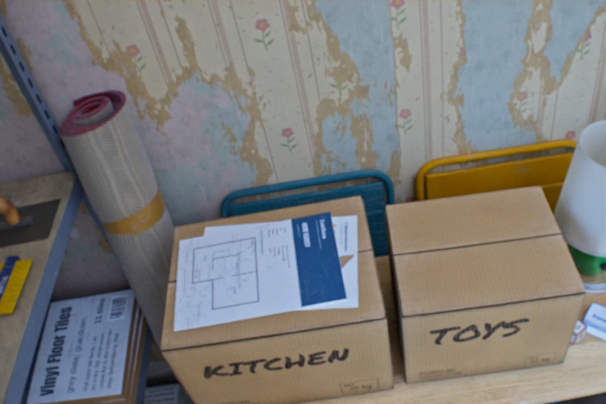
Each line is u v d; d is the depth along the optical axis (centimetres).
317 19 109.3
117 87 117.0
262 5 106.6
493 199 109.4
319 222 110.0
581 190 103.9
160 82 116.9
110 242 122.6
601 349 108.4
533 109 126.7
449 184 138.2
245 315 97.2
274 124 126.1
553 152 135.9
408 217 109.7
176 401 174.8
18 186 125.2
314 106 123.4
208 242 111.0
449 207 109.8
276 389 107.0
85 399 129.4
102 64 113.0
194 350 96.0
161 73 115.5
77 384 131.9
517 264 97.6
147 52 111.9
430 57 116.4
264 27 109.9
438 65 117.8
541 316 96.0
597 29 112.8
